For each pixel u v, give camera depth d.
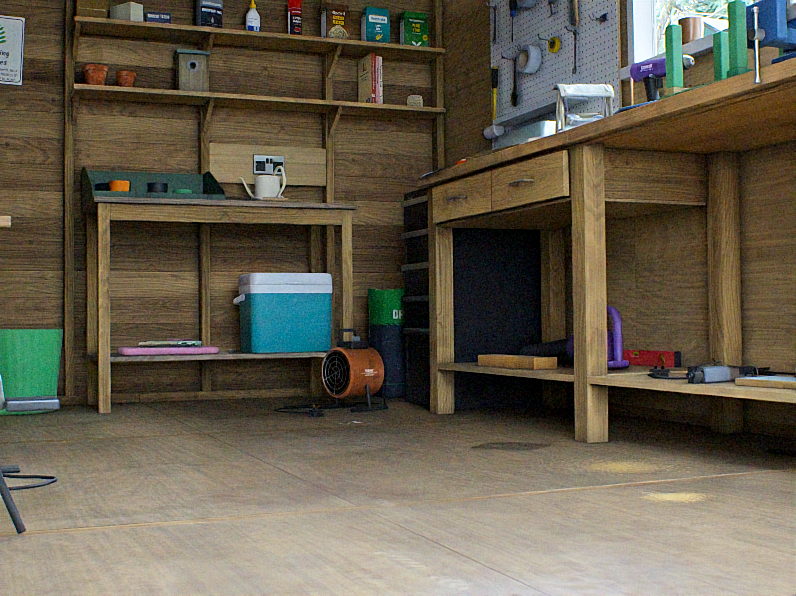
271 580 1.457
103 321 4.131
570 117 3.126
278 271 4.986
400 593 1.382
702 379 2.612
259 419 3.814
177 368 4.794
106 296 4.138
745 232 3.210
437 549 1.644
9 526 1.845
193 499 2.123
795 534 1.705
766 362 3.124
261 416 3.931
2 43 4.542
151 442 3.120
